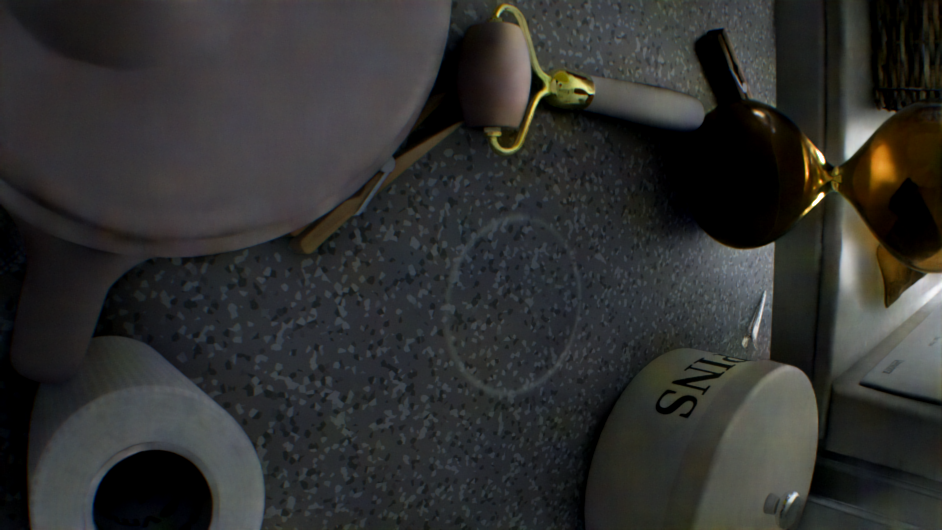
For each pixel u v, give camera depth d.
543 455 0.274
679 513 0.265
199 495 0.100
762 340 0.425
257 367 0.162
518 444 0.259
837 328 0.537
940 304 0.842
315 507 0.189
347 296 0.181
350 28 0.066
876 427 0.537
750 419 0.277
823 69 0.448
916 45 0.441
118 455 0.079
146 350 0.118
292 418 0.175
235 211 0.062
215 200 0.060
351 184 0.076
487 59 0.172
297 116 0.065
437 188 0.196
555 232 0.245
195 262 0.140
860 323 0.594
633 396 0.301
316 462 0.186
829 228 0.500
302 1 0.060
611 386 0.301
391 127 0.075
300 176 0.067
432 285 0.206
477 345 0.229
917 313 0.800
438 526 0.234
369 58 0.070
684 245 0.321
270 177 0.064
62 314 0.063
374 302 0.189
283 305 0.164
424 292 0.204
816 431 0.360
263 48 0.059
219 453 0.094
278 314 0.164
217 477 0.094
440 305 0.210
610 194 0.265
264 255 0.156
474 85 0.176
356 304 0.184
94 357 0.100
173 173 0.055
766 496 0.314
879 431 0.536
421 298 0.203
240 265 0.151
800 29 0.443
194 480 0.103
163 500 0.109
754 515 0.307
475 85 0.176
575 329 0.270
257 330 0.160
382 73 0.072
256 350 0.161
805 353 0.559
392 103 0.074
